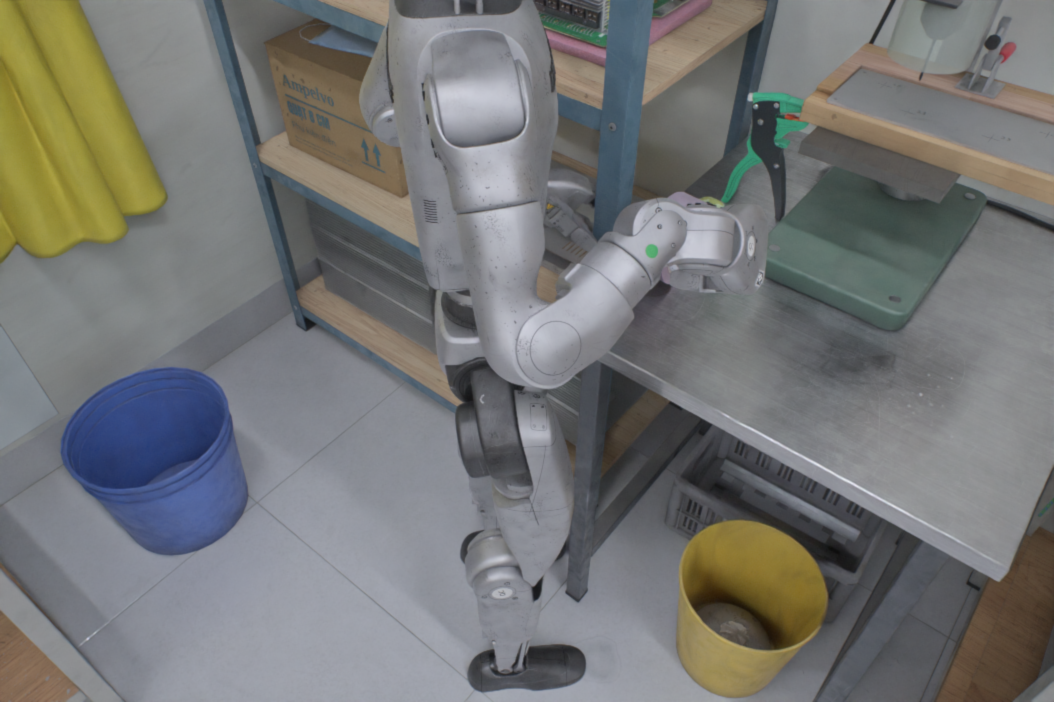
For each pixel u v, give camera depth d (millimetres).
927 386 893
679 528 1566
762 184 1172
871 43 1011
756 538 1347
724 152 1388
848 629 1447
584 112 1016
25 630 1082
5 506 1634
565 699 1360
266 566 1537
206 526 1519
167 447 1662
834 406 873
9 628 1274
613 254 639
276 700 1360
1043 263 1043
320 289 1950
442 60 585
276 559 1547
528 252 596
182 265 1716
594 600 1486
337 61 1449
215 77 1577
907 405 874
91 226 1395
